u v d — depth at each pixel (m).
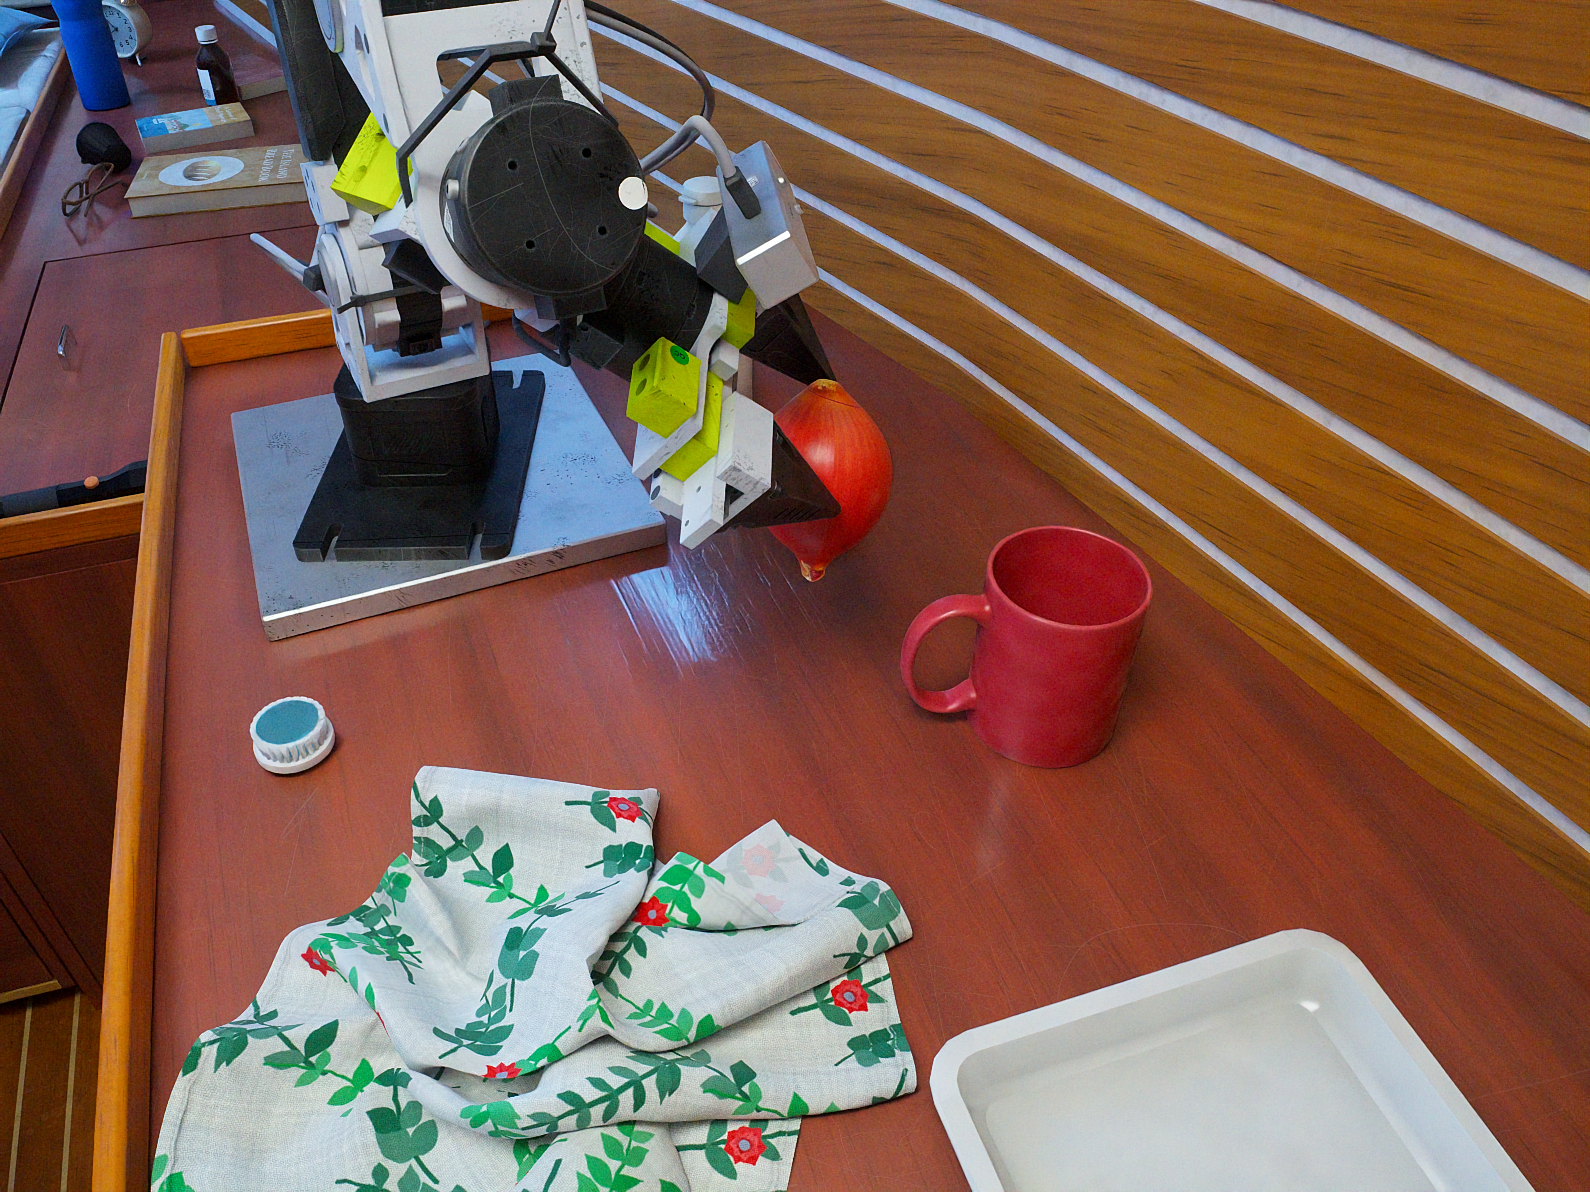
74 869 1.200
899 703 0.645
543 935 0.478
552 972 0.462
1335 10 0.522
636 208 0.389
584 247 0.385
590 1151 0.422
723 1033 0.483
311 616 0.669
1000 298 0.807
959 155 0.795
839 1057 0.477
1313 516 0.630
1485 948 0.530
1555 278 0.477
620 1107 0.429
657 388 0.449
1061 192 0.721
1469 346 0.516
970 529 0.768
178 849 0.556
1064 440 0.799
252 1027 0.464
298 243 1.470
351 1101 0.461
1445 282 0.517
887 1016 0.498
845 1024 0.493
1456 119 0.489
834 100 0.882
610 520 0.736
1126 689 0.657
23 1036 1.313
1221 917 0.542
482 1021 0.475
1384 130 0.520
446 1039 0.454
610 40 1.124
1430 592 0.574
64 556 0.989
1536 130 0.461
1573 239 0.461
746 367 0.844
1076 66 0.682
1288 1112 0.466
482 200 0.367
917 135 0.821
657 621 0.692
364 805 0.580
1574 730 0.525
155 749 0.587
